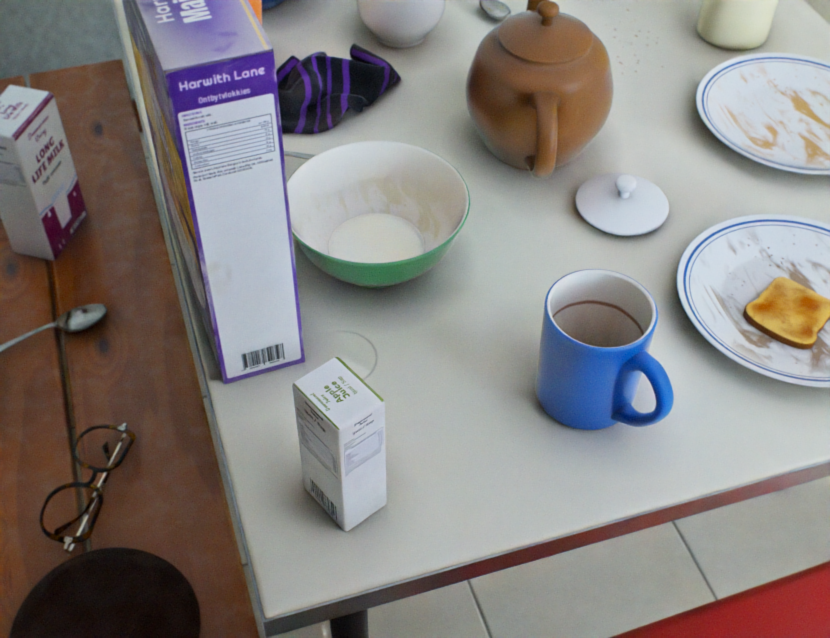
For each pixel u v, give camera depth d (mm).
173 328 1266
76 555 1059
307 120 1043
